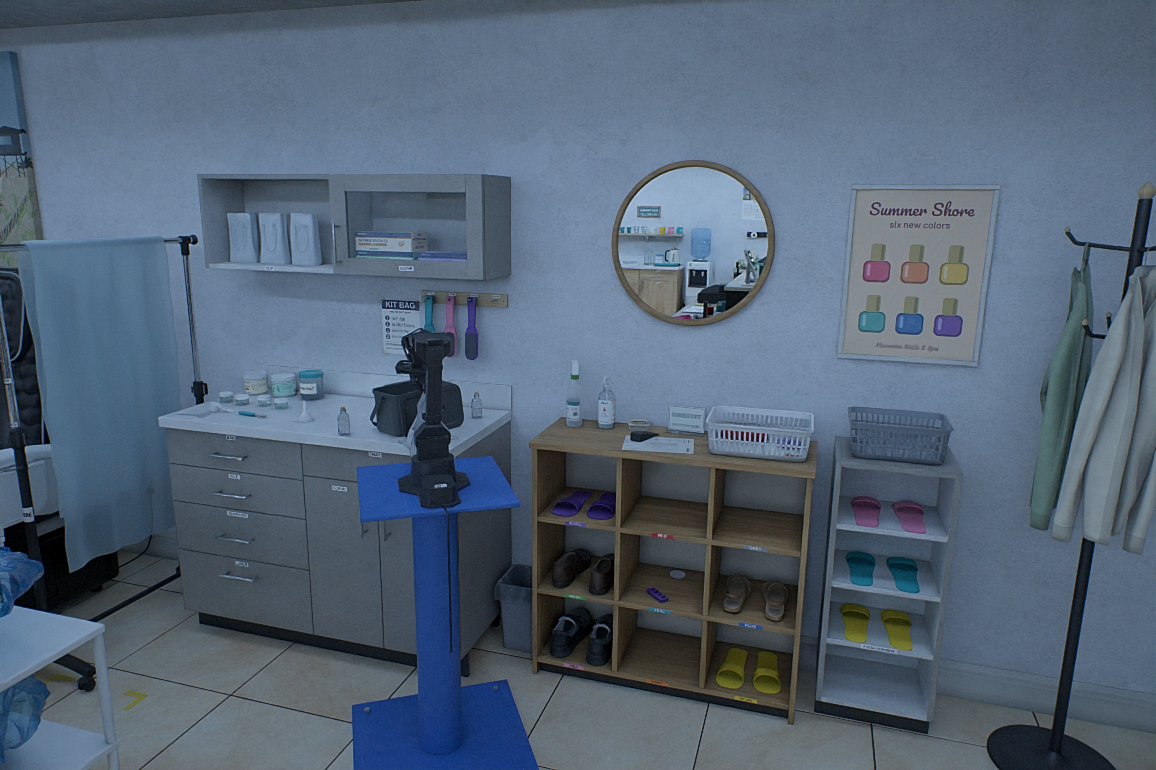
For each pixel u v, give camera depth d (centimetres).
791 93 254.1
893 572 258.9
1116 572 254.6
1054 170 236.8
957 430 260.1
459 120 289.6
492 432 289.8
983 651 272.4
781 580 286.1
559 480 295.8
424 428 223.3
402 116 296.0
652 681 273.8
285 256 307.0
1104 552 254.4
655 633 302.9
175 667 289.7
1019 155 238.7
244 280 332.8
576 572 287.7
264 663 292.7
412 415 268.4
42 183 354.6
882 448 255.7
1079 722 265.0
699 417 277.5
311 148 310.3
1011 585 265.1
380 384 321.3
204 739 251.3
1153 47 223.6
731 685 270.0
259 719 261.2
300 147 311.7
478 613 290.1
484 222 269.2
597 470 299.0
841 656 284.1
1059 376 219.3
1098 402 207.0
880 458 244.2
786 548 250.8
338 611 287.9
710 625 273.4
